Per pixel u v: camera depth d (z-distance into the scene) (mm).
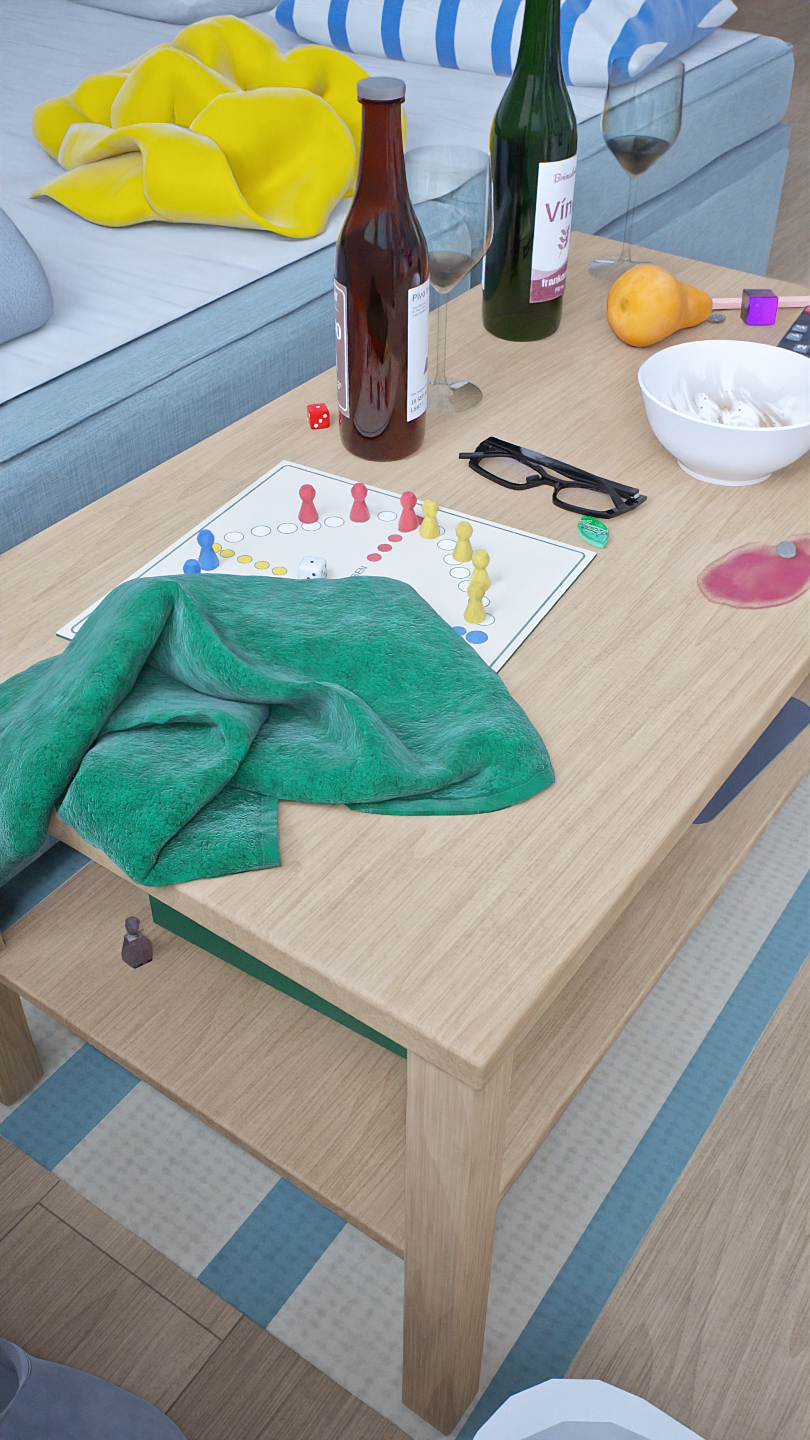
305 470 979
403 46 1895
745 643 822
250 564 880
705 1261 985
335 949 628
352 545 900
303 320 1280
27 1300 957
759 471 944
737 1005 1162
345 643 766
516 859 676
